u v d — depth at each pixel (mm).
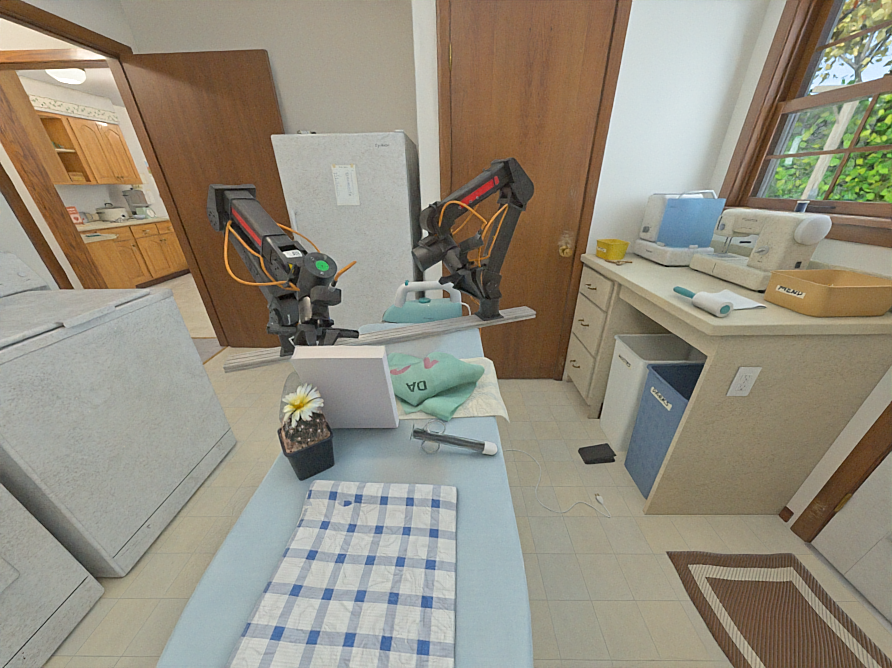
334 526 399
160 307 1294
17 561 885
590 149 1621
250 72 1890
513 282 1951
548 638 988
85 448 1026
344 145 1642
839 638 971
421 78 1496
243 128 2025
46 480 927
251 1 1890
